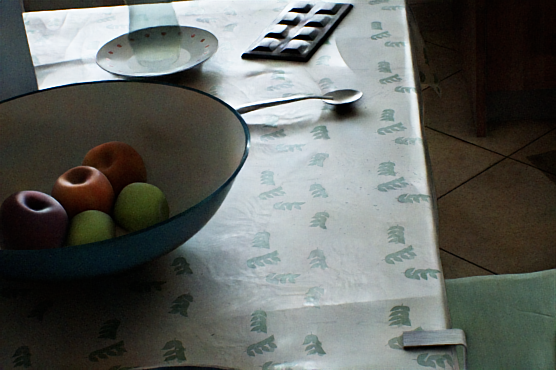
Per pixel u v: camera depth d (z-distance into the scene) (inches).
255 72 41.92
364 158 35.92
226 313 29.77
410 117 37.96
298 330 28.91
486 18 92.67
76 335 29.55
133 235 28.25
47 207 31.12
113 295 30.89
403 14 45.30
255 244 32.37
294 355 28.09
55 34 46.63
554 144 95.56
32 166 35.18
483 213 87.69
